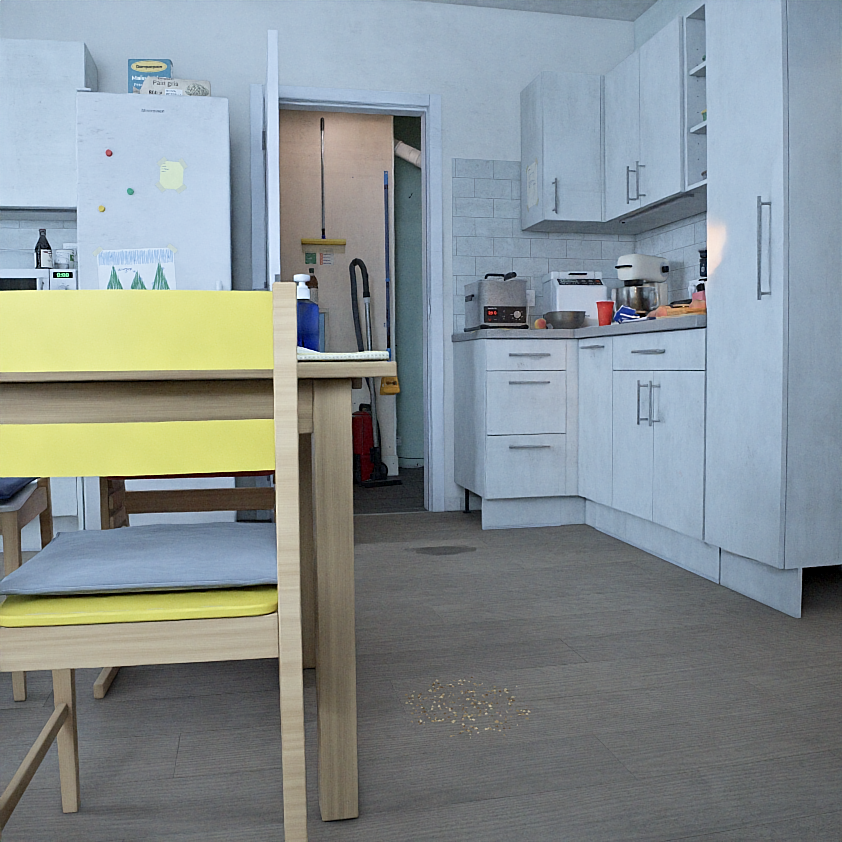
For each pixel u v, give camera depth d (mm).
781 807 1333
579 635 2247
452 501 4242
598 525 3707
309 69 3984
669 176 3377
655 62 3457
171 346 918
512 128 4216
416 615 2450
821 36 2281
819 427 2340
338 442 1283
